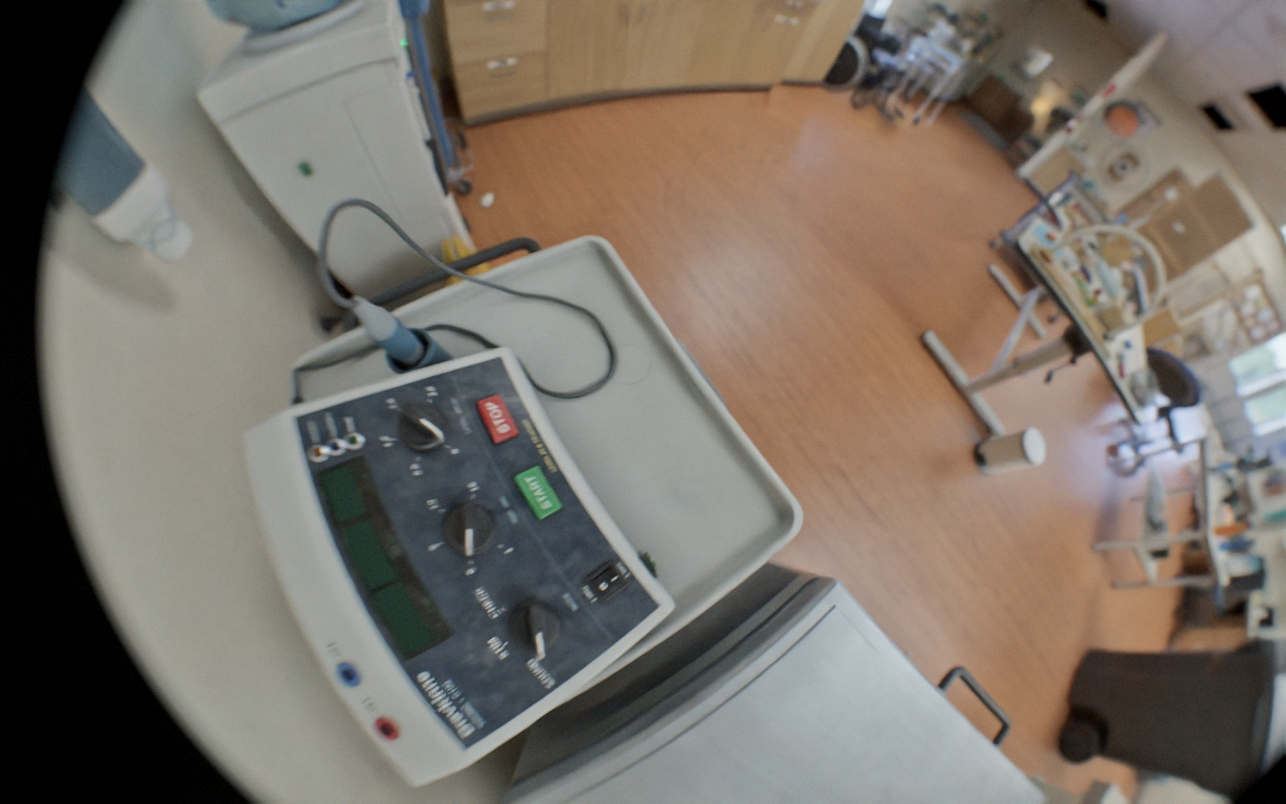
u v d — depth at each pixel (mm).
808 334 1492
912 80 4479
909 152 2911
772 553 324
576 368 373
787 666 241
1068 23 3653
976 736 220
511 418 269
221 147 221
